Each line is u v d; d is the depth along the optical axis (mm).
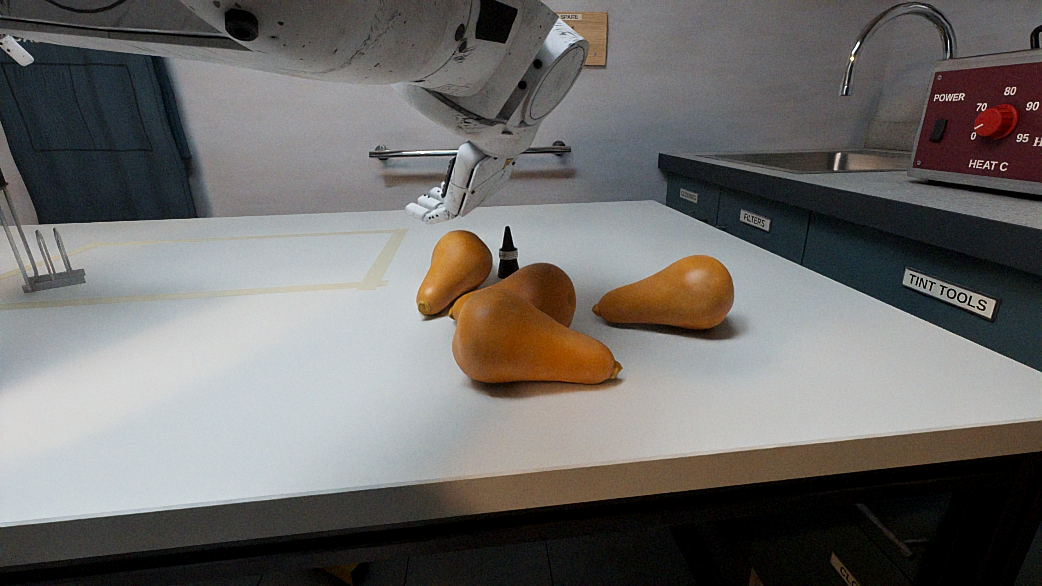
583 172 1333
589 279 579
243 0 95
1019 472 337
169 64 1145
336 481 264
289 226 898
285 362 395
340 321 473
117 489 261
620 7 1206
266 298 537
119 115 1096
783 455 290
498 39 269
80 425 317
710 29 1245
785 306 489
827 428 300
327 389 354
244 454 287
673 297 414
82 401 345
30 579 268
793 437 293
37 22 134
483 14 237
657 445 288
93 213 1162
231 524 257
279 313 495
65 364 398
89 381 371
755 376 361
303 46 112
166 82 1121
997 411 314
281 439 300
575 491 279
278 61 120
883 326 440
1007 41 1019
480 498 272
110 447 295
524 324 331
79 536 248
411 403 335
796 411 318
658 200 1382
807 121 1351
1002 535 356
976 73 612
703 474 287
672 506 310
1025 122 561
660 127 1314
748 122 1335
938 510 572
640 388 348
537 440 294
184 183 1167
